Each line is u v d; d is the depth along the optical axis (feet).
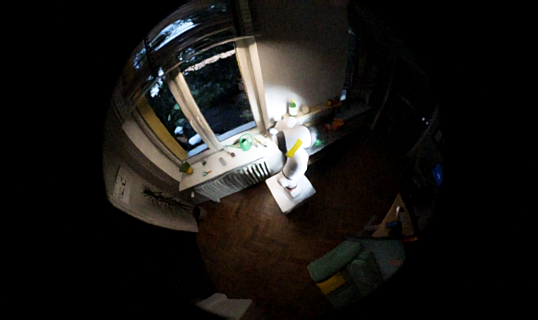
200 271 2.250
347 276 1.208
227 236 4.179
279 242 3.908
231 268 2.869
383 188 4.242
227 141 4.190
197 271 2.173
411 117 4.841
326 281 1.310
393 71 2.431
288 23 1.237
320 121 4.538
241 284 2.149
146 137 1.912
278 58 2.041
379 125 7.960
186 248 3.199
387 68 2.834
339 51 2.138
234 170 4.242
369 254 1.183
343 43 1.843
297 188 2.987
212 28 1.041
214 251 3.485
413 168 3.011
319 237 3.750
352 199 4.567
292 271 2.730
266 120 3.936
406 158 3.630
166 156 3.040
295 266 2.915
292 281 2.280
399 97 6.377
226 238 4.098
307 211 4.749
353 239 2.483
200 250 3.360
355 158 6.150
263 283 2.288
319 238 3.714
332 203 4.738
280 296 1.552
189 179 3.607
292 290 1.821
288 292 1.740
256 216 4.897
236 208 5.239
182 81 1.786
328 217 4.317
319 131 4.260
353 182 5.171
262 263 3.178
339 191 5.059
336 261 1.796
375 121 6.836
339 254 2.130
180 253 2.758
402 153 5.161
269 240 4.020
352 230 3.469
